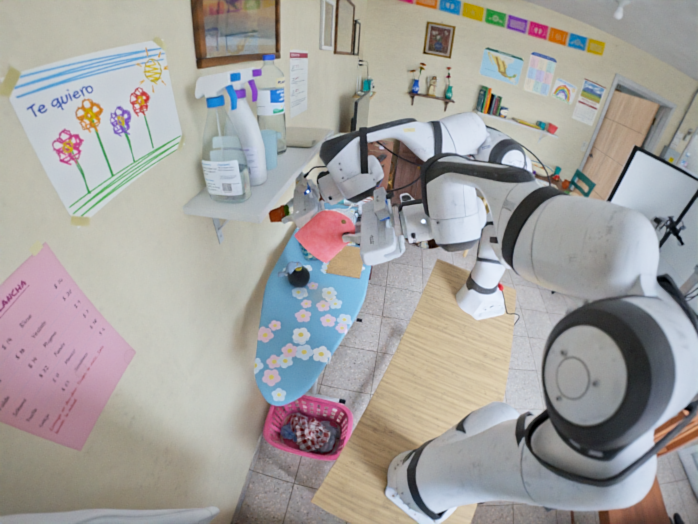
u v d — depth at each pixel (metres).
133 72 0.293
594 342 0.124
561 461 0.162
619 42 1.426
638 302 0.131
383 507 0.529
